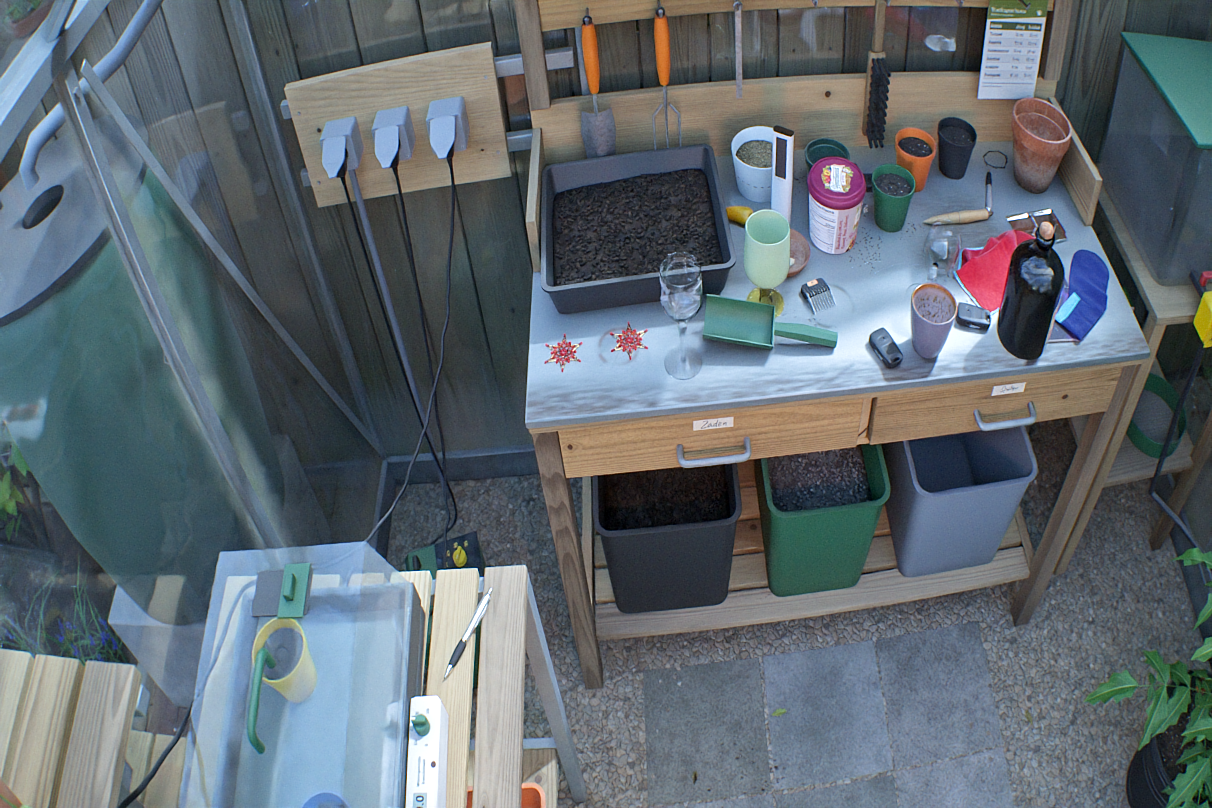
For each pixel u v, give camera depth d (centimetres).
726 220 151.8
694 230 156.3
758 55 169.8
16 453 186.0
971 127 161.5
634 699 198.8
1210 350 224.6
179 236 145.8
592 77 156.6
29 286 117.4
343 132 162.4
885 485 169.8
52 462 133.4
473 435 239.5
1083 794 165.2
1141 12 156.5
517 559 225.5
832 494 181.2
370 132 168.4
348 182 175.6
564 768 171.7
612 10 154.3
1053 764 171.6
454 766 110.6
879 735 184.8
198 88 168.2
